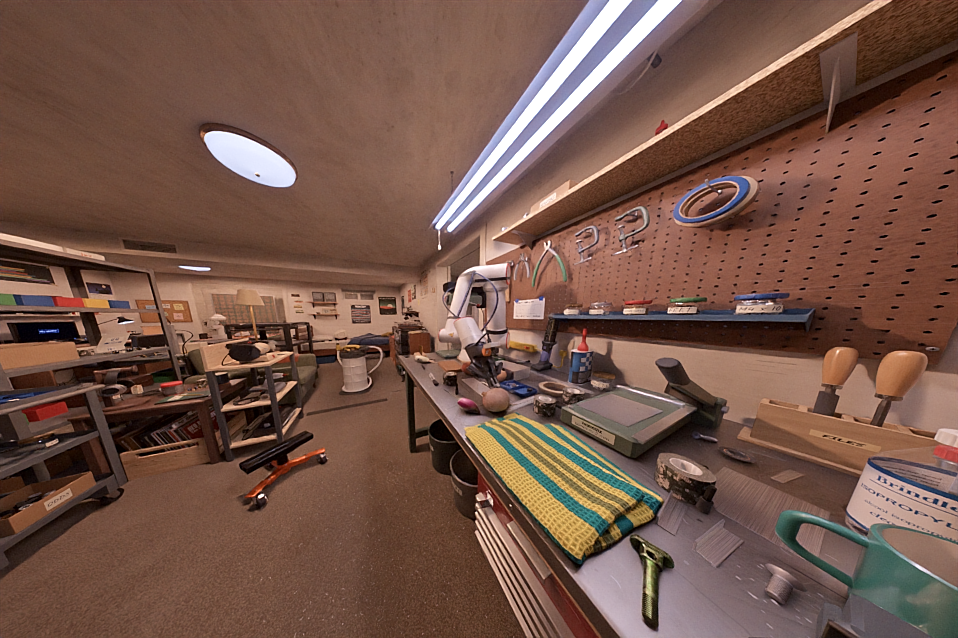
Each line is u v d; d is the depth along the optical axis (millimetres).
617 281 621
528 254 943
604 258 649
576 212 707
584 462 301
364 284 4281
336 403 1912
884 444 280
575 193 596
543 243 861
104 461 964
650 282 550
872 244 308
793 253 365
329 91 595
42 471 853
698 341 478
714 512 240
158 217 1356
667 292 520
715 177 437
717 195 436
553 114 471
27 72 548
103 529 786
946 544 151
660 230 523
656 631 150
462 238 1587
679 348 524
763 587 174
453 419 456
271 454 967
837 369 324
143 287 3023
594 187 569
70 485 785
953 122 261
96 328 1305
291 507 876
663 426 362
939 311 275
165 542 741
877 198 303
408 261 2465
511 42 489
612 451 348
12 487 859
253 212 1291
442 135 741
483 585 622
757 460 326
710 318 402
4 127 707
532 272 929
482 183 739
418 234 1645
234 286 3481
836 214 329
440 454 1025
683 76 482
